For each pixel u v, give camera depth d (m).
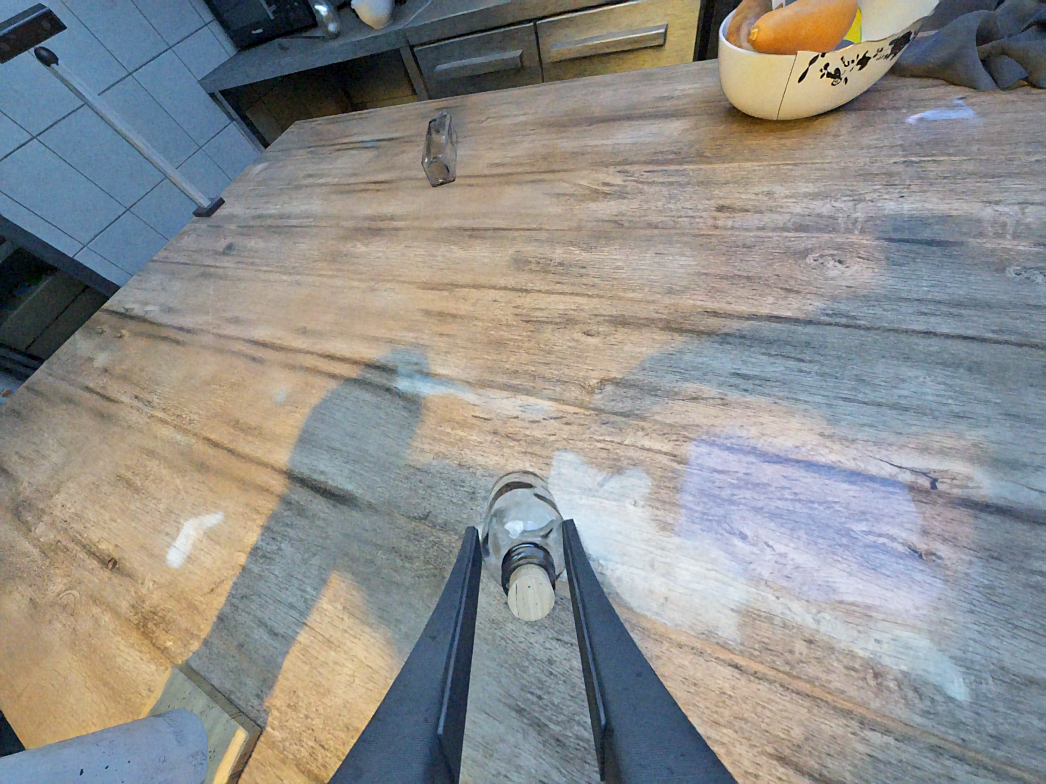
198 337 0.572
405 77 1.728
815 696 0.210
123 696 0.314
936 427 0.261
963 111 0.403
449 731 0.075
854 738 0.198
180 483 0.424
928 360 0.284
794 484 0.266
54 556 0.418
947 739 0.189
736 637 0.232
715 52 0.796
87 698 0.322
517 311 0.423
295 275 0.589
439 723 0.072
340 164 0.766
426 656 0.085
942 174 0.368
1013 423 0.250
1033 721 0.184
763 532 0.256
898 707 0.199
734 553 0.255
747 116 0.496
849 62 0.371
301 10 1.201
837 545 0.242
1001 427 0.250
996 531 0.225
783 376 0.307
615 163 0.519
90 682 0.329
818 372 0.302
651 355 0.350
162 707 0.288
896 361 0.290
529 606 0.109
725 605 0.242
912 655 0.208
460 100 0.773
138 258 1.315
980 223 0.330
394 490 0.348
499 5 0.841
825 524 0.249
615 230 0.449
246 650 0.308
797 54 0.375
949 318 0.296
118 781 0.216
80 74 1.100
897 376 0.284
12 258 1.970
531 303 0.424
